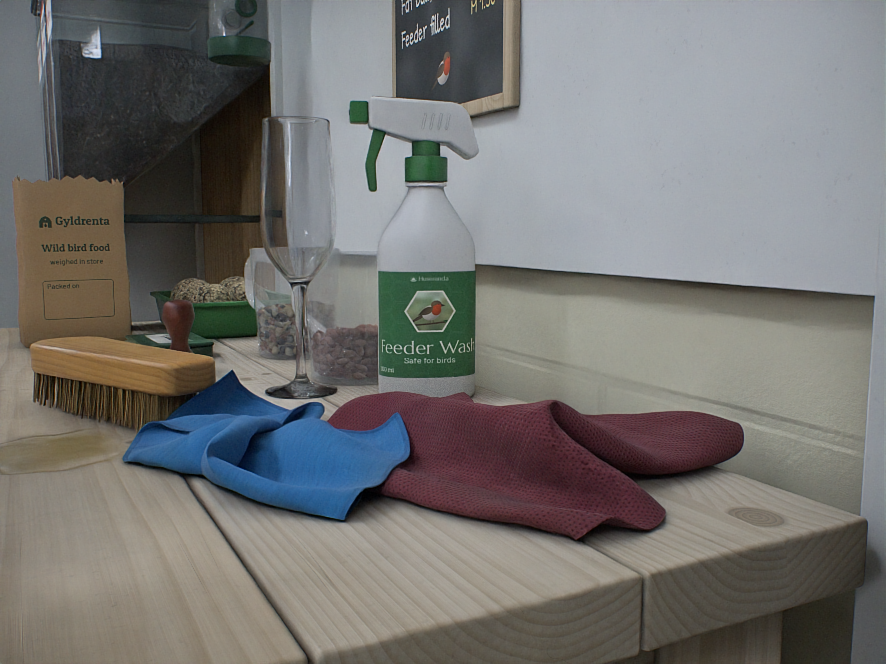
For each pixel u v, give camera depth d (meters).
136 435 0.500
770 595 0.356
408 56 0.821
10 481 0.436
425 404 0.462
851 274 0.412
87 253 0.930
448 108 0.620
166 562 0.331
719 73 0.480
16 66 1.615
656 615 0.326
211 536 0.359
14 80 1.616
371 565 0.328
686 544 0.350
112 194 0.937
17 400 0.640
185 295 1.036
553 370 0.674
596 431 0.411
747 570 0.347
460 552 0.341
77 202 0.917
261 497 0.389
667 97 0.518
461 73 0.728
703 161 0.495
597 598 0.310
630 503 0.373
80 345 0.598
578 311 0.639
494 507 0.369
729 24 0.471
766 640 0.393
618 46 0.557
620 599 0.316
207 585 0.310
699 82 0.494
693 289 0.530
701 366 0.527
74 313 0.929
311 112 1.117
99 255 0.937
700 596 0.336
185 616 0.285
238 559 0.335
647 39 0.531
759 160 0.458
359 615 0.286
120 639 0.269
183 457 0.439
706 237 0.496
